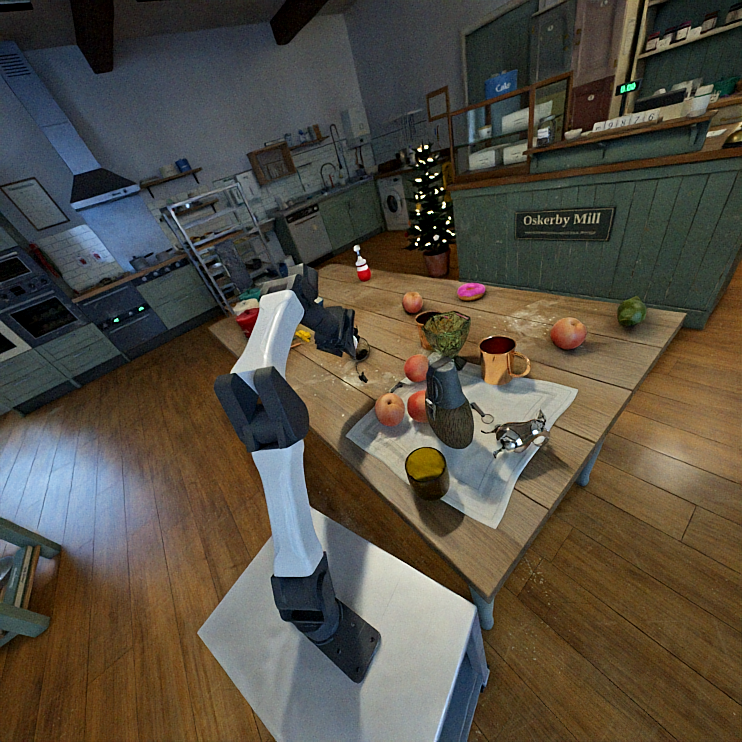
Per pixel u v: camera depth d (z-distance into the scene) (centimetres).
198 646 120.8
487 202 230.4
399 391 85.3
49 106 302.1
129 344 382.4
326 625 47.3
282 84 437.7
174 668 117.2
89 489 214.8
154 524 174.6
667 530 109.4
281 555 44.4
